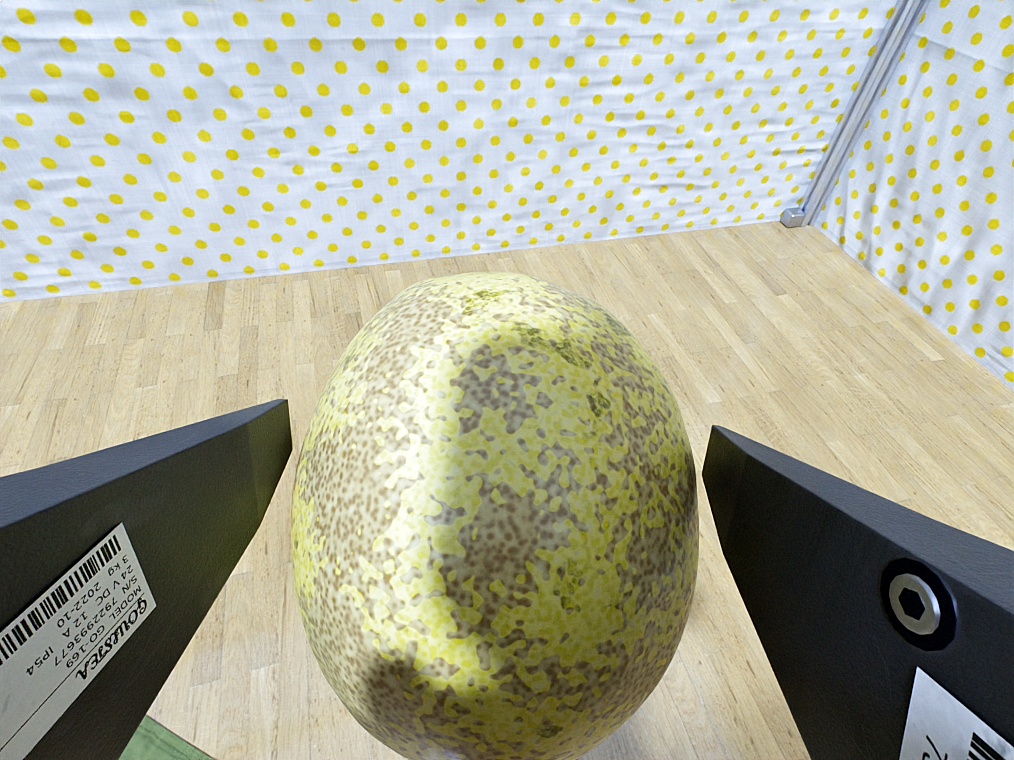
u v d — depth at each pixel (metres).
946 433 0.492
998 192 0.521
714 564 0.393
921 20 0.563
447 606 0.076
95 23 0.406
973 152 0.535
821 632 0.069
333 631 0.083
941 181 0.566
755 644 0.357
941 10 0.544
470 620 0.075
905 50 0.582
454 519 0.077
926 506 0.438
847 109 0.632
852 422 0.494
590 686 0.079
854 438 0.481
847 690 0.065
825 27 0.561
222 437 0.079
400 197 0.560
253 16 0.427
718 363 0.534
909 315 0.606
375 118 0.501
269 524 0.391
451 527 0.077
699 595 0.377
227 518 0.082
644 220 0.666
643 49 0.525
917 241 0.599
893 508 0.067
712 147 0.621
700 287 0.617
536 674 0.076
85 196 0.482
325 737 0.308
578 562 0.077
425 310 0.095
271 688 0.323
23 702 0.054
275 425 0.094
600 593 0.078
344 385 0.093
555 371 0.085
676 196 0.654
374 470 0.082
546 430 0.081
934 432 0.492
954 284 0.570
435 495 0.078
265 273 0.578
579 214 0.634
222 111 0.465
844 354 0.555
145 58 0.427
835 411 0.501
